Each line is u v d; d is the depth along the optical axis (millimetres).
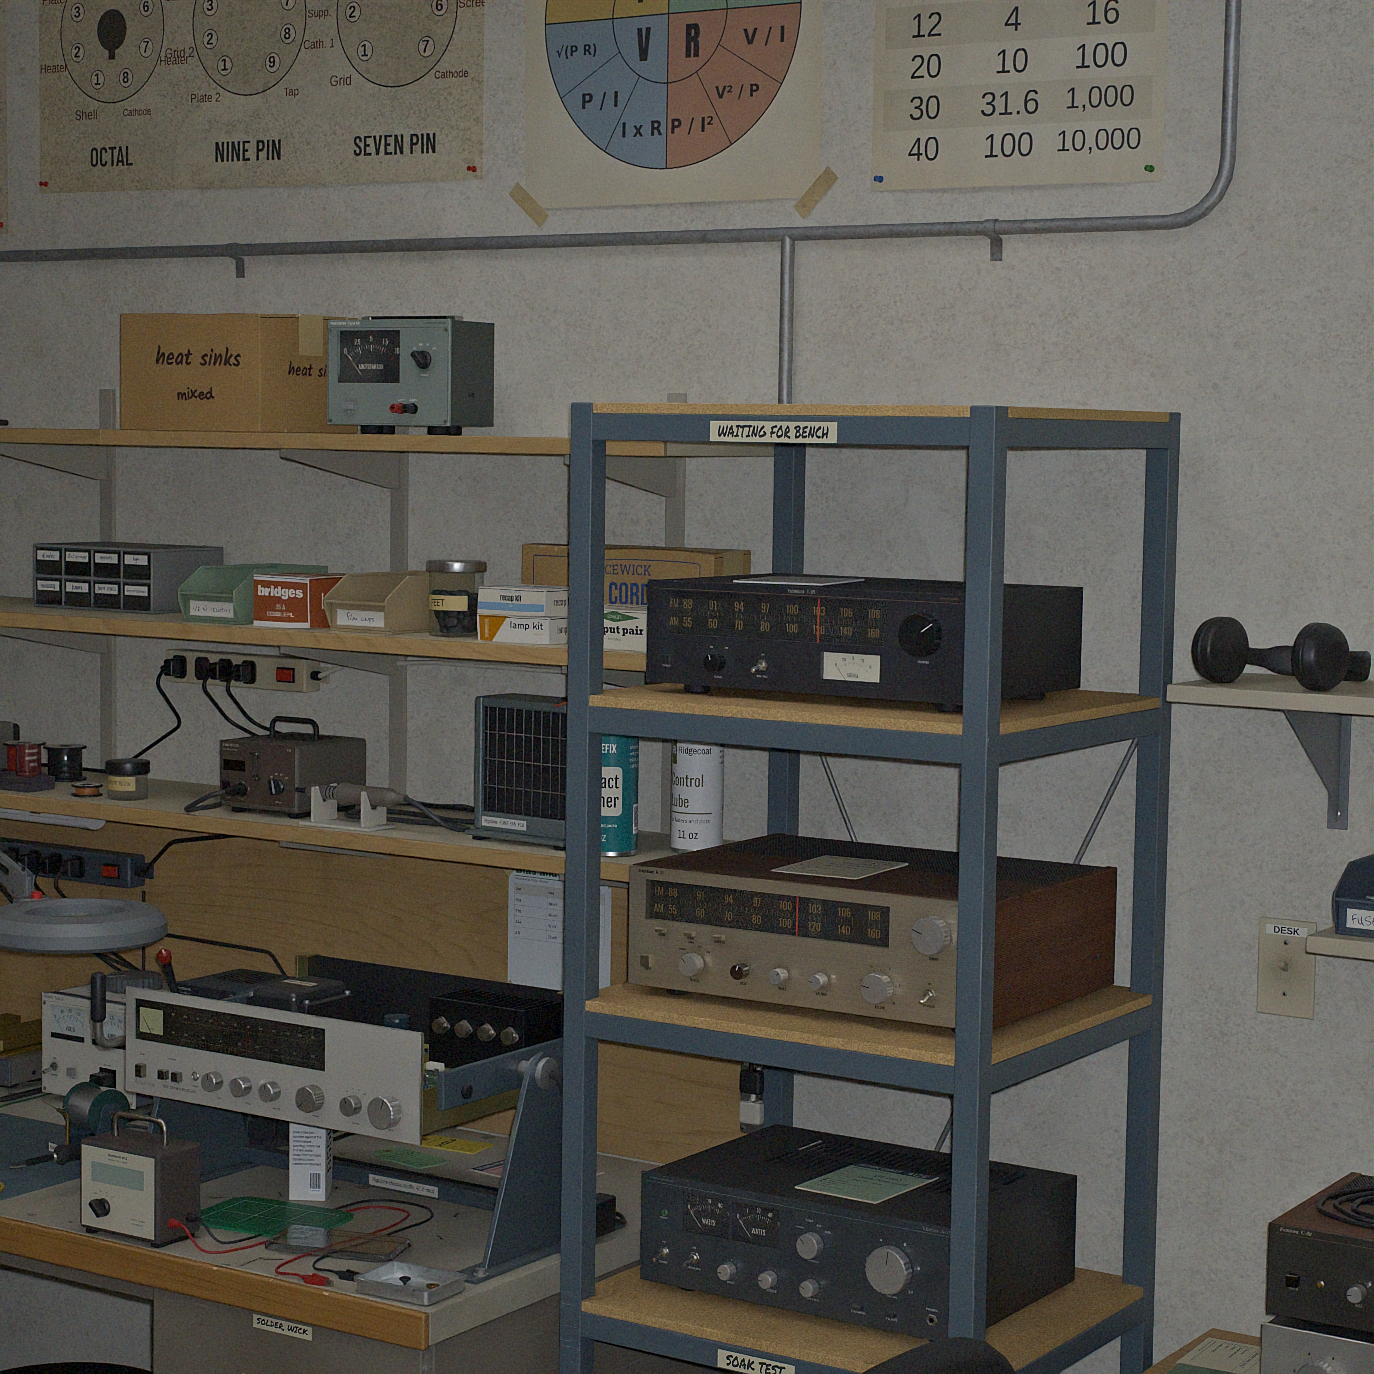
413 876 4000
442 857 3658
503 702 3672
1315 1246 3025
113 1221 3408
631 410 3181
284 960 4142
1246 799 3342
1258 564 3315
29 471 4400
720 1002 3270
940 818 3566
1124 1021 3296
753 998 3222
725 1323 3224
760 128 3640
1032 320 3453
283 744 3872
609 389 3799
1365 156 3215
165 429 3924
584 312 3813
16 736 4371
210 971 4223
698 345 3717
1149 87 3348
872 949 3136
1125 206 3378
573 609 3240
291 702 4140
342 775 3932
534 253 3851
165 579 4079
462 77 3894
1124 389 3393
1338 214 3237
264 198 4106
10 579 4438
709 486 3722
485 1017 3484
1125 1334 3406
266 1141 3862
